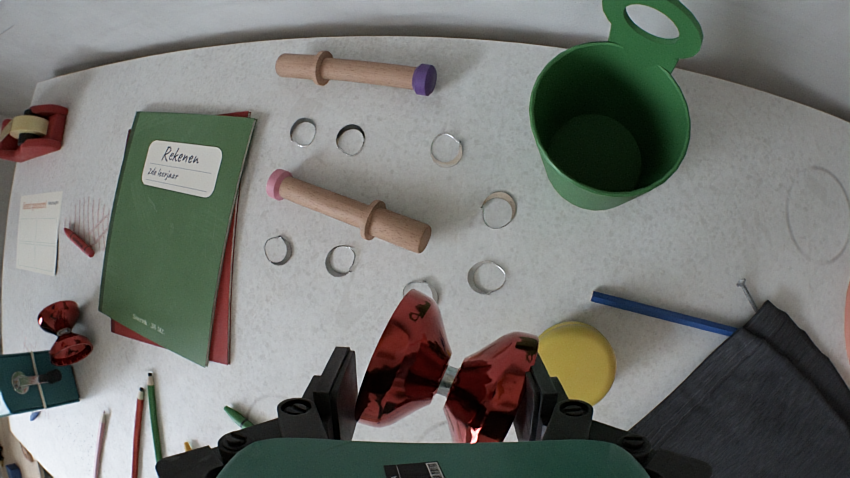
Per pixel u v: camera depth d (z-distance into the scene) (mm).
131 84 408
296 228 343
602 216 291
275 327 343
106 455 397
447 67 322
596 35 307
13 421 472
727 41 250
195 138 365
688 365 270
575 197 249
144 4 319
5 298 475
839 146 243
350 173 335
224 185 353
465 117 316
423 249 308
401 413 166
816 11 168
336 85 342
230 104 367
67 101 447
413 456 97
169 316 362
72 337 365
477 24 332
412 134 325
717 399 255
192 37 404
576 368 255
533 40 341
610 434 123
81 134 429
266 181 352
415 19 340
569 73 230
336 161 338
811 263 249
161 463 104
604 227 290
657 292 279
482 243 309
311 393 151
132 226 380
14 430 472
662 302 278
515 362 157
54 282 429
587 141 292
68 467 422
